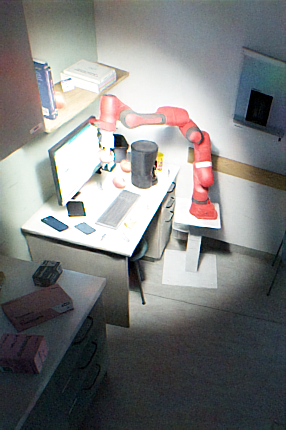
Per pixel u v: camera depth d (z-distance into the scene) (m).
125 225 2.195
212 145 2.800
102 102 1.921
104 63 2.429
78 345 1.647
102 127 1.977
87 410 2.015
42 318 1.471
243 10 2.195
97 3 2.200
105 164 2.597
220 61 2.393
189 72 2.447
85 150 2.160
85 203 2.281
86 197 2.323
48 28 1.838
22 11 1.177
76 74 2.015
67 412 1.712
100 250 2.098
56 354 1.413
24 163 1.902
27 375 1.327
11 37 1.156
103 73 2.129
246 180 2.999
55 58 1.954
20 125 1.298
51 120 1.727
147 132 2.748
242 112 2.559
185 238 3.450
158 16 2.233
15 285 1.571
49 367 1.371
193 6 2.191
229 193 3.093
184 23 2.254
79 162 2.122
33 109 1.349
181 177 3.004
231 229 3.361
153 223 2.829
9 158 1.777
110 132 2.023
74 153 2.039
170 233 3.314
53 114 1.717
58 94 1.765
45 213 2.119
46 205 2.167
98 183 2.447
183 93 2.542
